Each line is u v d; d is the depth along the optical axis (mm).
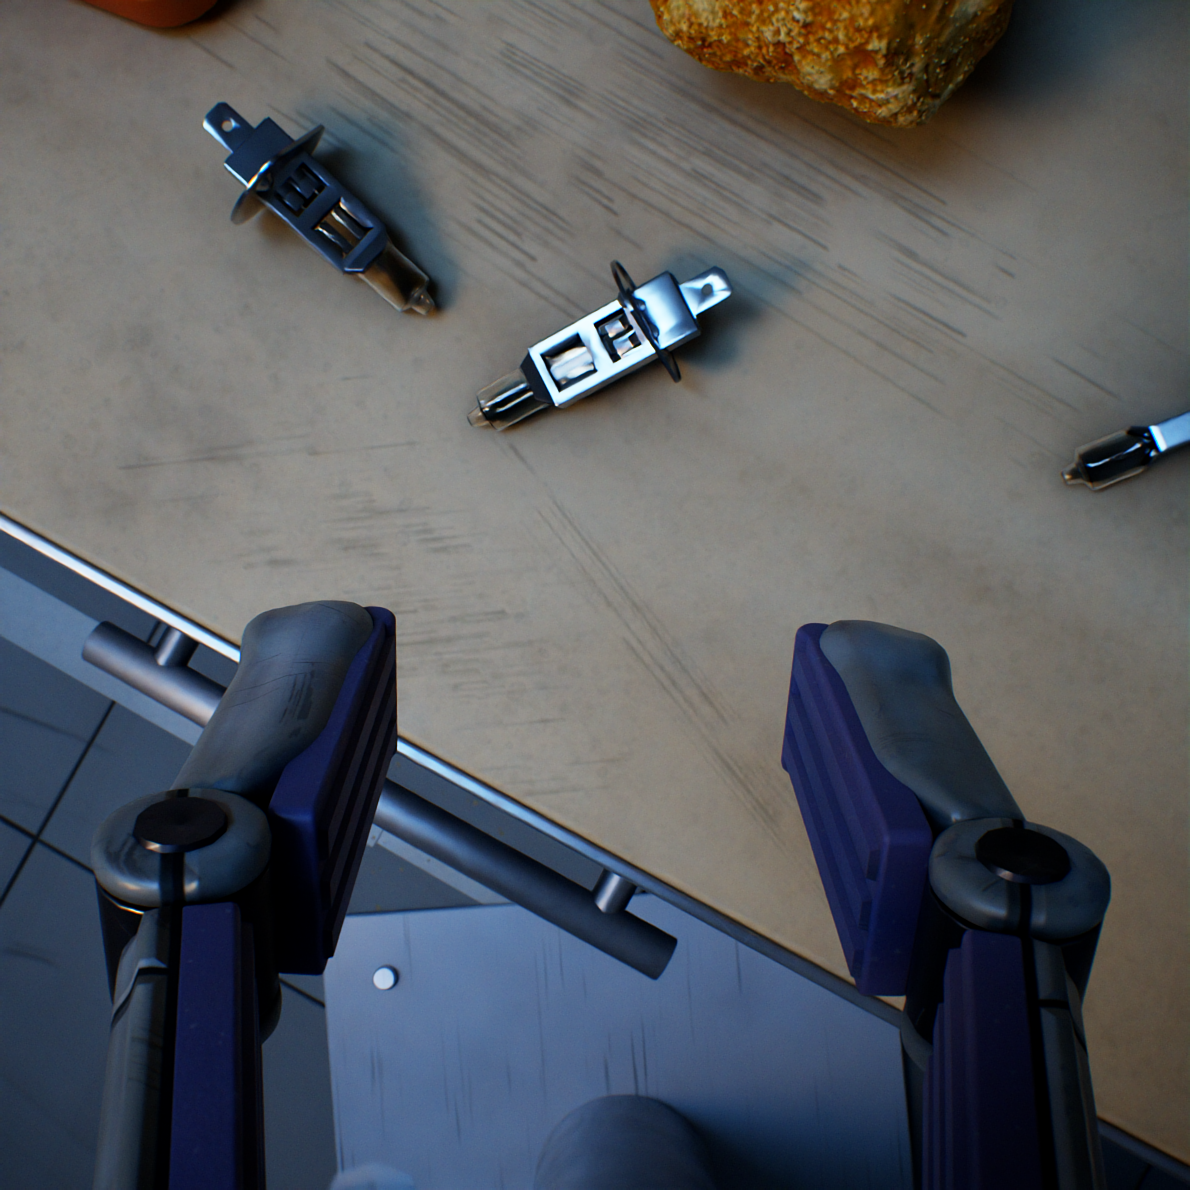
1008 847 94
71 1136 1116
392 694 129
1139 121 259
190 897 89
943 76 223
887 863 99
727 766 252
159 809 95
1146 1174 1081
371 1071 1097
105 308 264
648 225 262
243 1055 78
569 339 249
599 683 254
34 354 264
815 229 260
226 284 264
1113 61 261
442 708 255
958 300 258
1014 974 84
